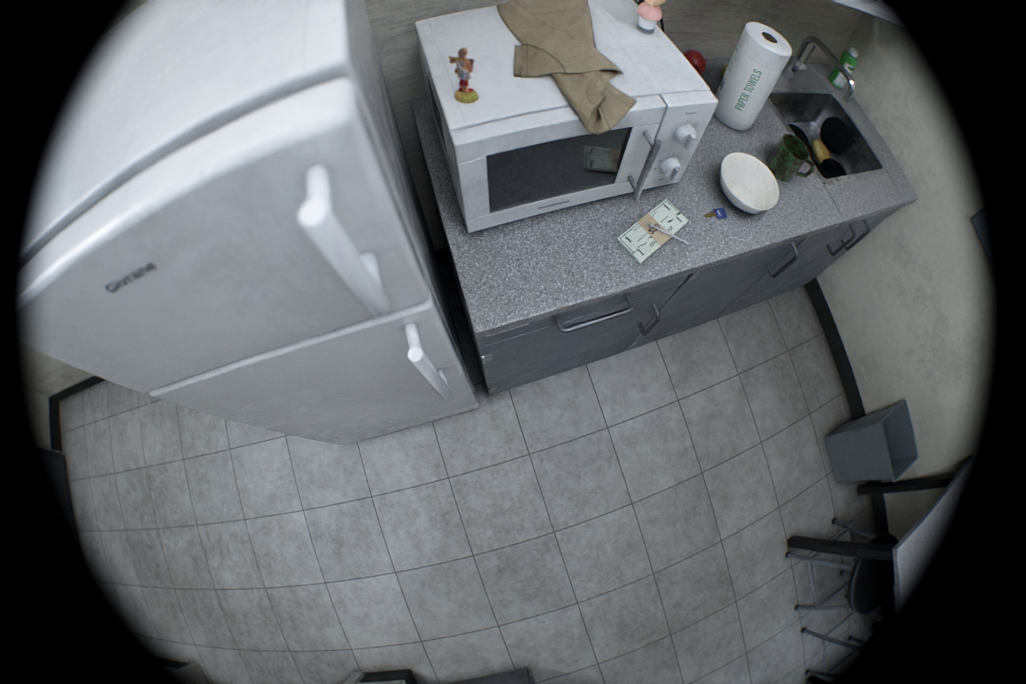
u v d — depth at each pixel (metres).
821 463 1.517
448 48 0.671
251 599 1.341
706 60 1.052
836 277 1.555
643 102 0.629
